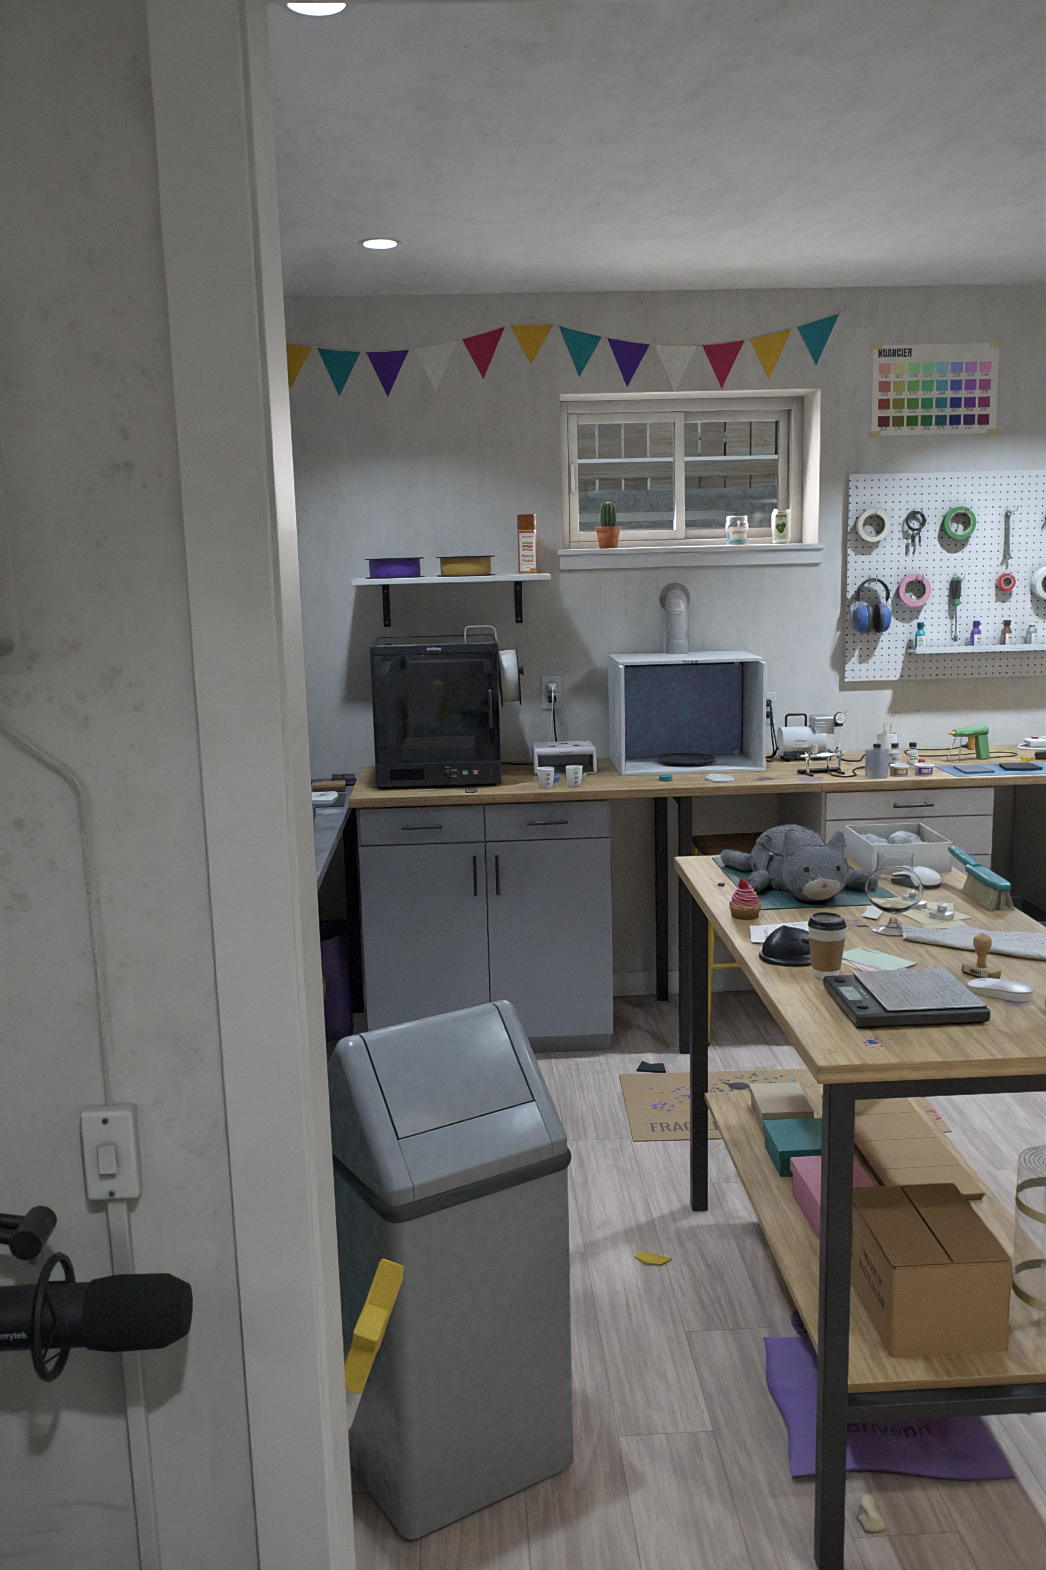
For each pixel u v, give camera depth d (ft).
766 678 15.003
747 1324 9.009
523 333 14.151
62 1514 3.806
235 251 3.141
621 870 15.346
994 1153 11.398
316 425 14.233
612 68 7.481
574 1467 7.658
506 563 14.613
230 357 3.185
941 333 14.378
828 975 7.291
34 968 3.495
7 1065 3.542
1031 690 15.184
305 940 3.585
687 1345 8.791
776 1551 6.984
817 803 13.570
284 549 3.427
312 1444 3.752
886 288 14.260
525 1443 7.383
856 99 8.120
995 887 8.528
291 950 3.474
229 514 3.255
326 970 14.273
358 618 14.646
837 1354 6.567
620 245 11.949
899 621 14.883
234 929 3.455
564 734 15.009
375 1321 4.486
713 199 10.418
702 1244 10.047
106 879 3.460
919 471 14.648
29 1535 3.813
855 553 14.713
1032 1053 6.203
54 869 3.448
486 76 7.557
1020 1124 11.943
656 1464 7.666
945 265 13.211
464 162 9.240
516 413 14.314
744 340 14.289
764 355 14.319
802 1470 7.508
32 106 3.101
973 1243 7.044
